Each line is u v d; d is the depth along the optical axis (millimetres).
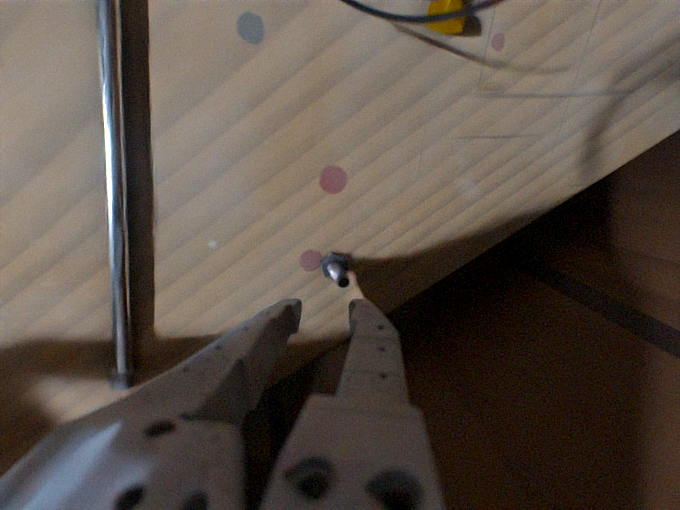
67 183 119
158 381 77
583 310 141
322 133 130
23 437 152
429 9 116
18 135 111
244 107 121
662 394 106
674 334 117
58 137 113
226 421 79
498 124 144
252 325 99
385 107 132
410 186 146
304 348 166
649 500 90
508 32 131
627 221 165
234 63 116
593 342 129
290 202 138
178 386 75
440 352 161
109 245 122
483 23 128
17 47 103
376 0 118
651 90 153
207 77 116
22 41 102
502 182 155
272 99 122
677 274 133
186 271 139
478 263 197
